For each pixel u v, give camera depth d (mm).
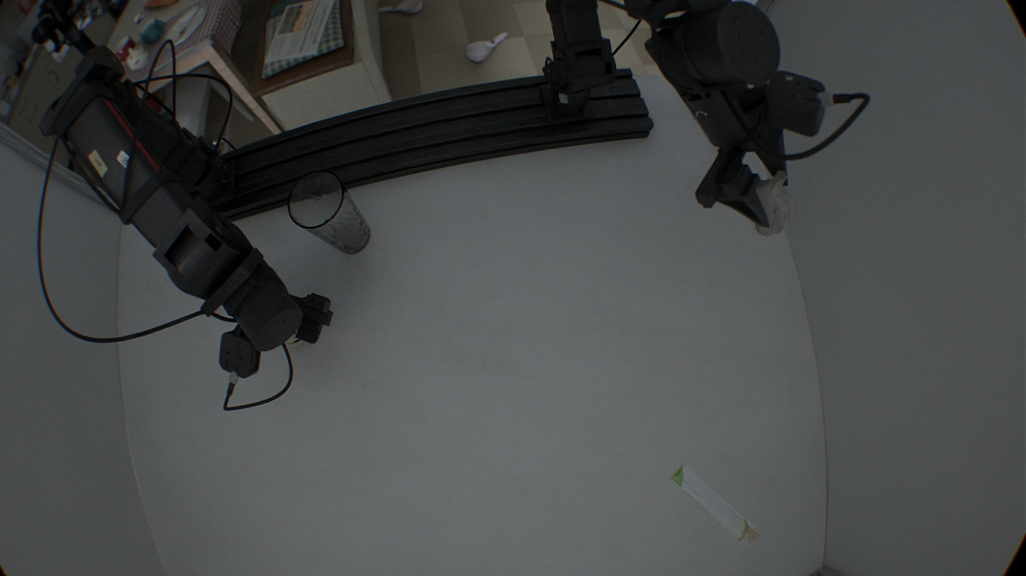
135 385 581
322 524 546
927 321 328
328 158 618
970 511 184
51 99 1286
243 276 359
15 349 289
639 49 1782
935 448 291
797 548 523
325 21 1224
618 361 597
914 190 324
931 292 318
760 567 520
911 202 334
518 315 610
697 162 660
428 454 571
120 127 240
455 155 625
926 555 242
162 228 292
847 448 499
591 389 589
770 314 609
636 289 617
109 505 428
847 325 504
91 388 487
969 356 245
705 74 265
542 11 1828
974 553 146
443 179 652
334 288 619
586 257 627
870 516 408
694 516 547
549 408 584
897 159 342
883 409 417
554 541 544
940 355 302
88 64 186
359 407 584
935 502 263
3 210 268
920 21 206
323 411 582
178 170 463
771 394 583
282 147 624
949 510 228
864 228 438
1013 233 159
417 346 602
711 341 601
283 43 1213
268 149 624
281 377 591
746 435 571
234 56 1819
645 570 531
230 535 533
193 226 305
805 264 596
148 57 946
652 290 617
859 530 428
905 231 356
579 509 554
